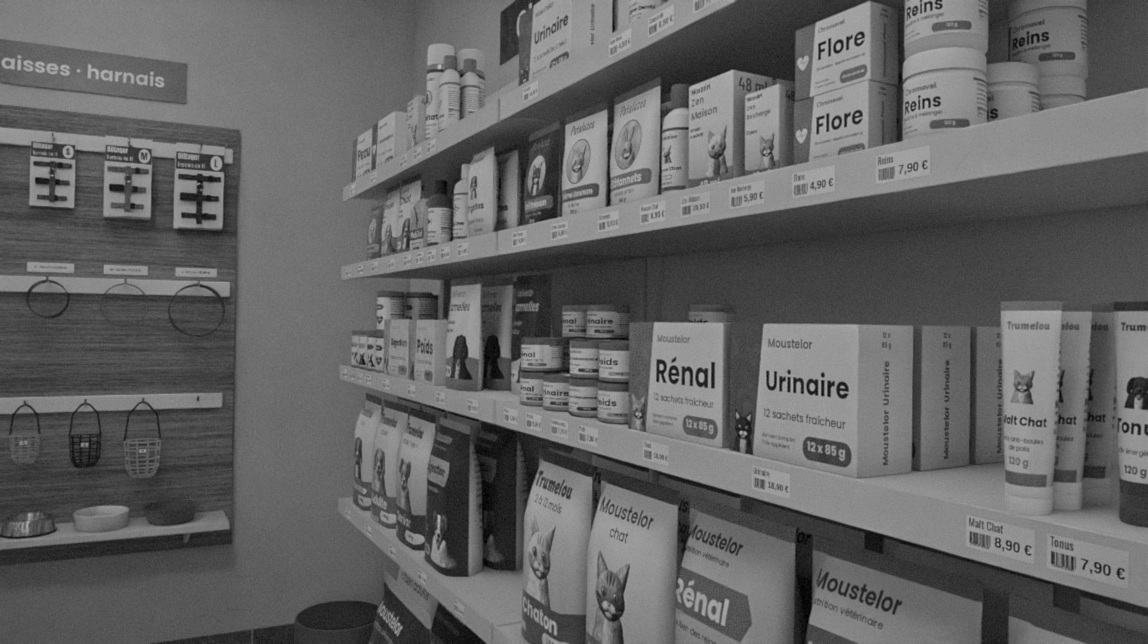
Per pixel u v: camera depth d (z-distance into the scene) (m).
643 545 1.146
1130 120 0.557
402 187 2.170
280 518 2.998
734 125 0.962
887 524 0.732
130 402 2.741
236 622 2.923
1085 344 0.655
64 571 2.673
